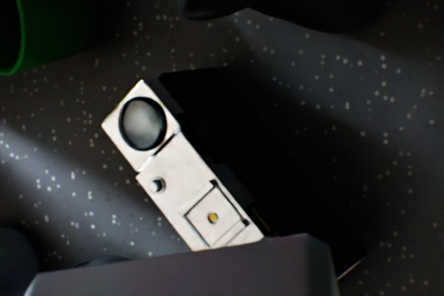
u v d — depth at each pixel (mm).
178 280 65
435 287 358
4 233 448
